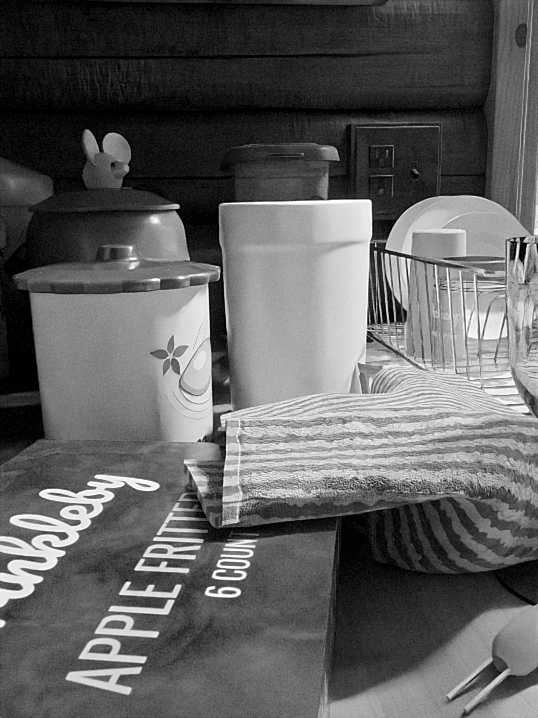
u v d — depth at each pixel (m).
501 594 0.333
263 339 0.517
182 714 0.181
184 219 0.973
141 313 0.415
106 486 0.328
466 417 0.340
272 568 0.251
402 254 0.666
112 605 0.231
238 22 0.912
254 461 0.304
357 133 0.940
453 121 0.987
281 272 0.504
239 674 0.196
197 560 0.258
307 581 0.242
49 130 0.913
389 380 0.513
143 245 0.619
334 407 0.414
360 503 0.285
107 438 0.428
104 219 0.607
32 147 0.909
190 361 0.443
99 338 0.414
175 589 0.239
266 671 0.197
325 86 0.948
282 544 0.269
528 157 1.035
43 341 0.432
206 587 0.240
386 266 0.847
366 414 0.341
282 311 0.511
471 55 0.961
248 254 0.505
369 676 0.278
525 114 0.991
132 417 0.427
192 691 0.190
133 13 0.894
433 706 0.261
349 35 0.934
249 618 0.222
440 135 0.961
